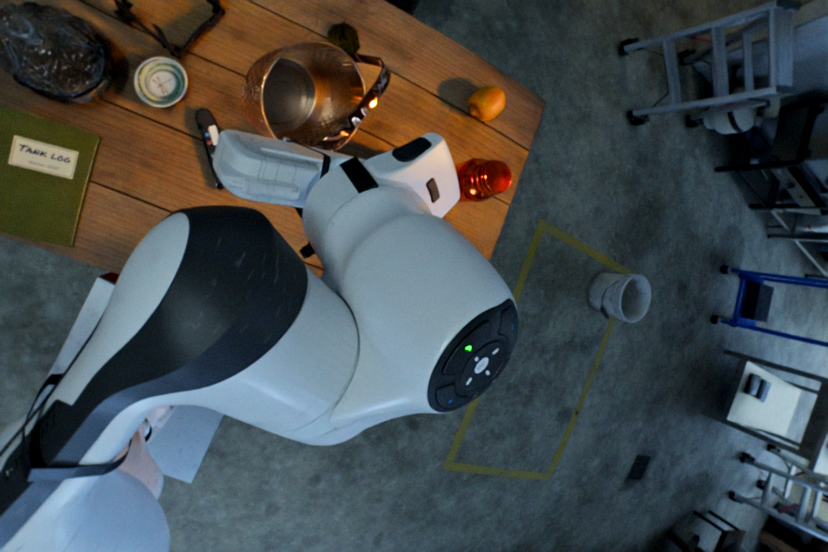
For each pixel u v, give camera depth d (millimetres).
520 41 1903
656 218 2430
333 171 291
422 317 198
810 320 3710
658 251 2472
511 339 223
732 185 2774
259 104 432
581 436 2401
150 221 690
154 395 160
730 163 2736
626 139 2253
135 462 585
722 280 2843
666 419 2764
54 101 600
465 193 729
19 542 167
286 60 523
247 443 1628
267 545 1707
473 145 931
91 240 651
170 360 147
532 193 2030
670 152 2427
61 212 613
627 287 2247
